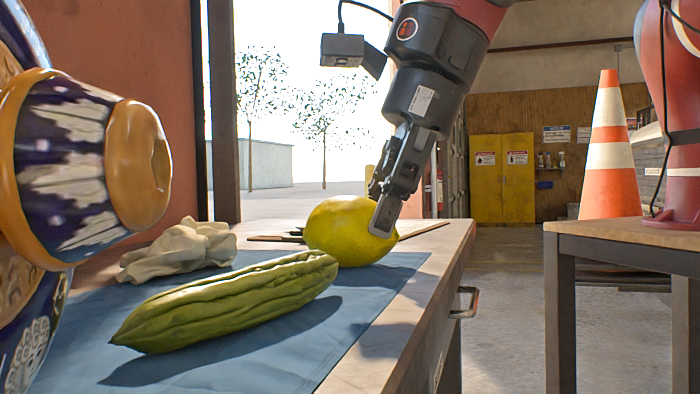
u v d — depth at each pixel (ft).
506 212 30.280
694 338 3.435
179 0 3.783
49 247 0.320
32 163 0.298
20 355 0.408
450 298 1.633
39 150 0.300
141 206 0.334
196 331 0.895
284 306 1.069
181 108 3.785
